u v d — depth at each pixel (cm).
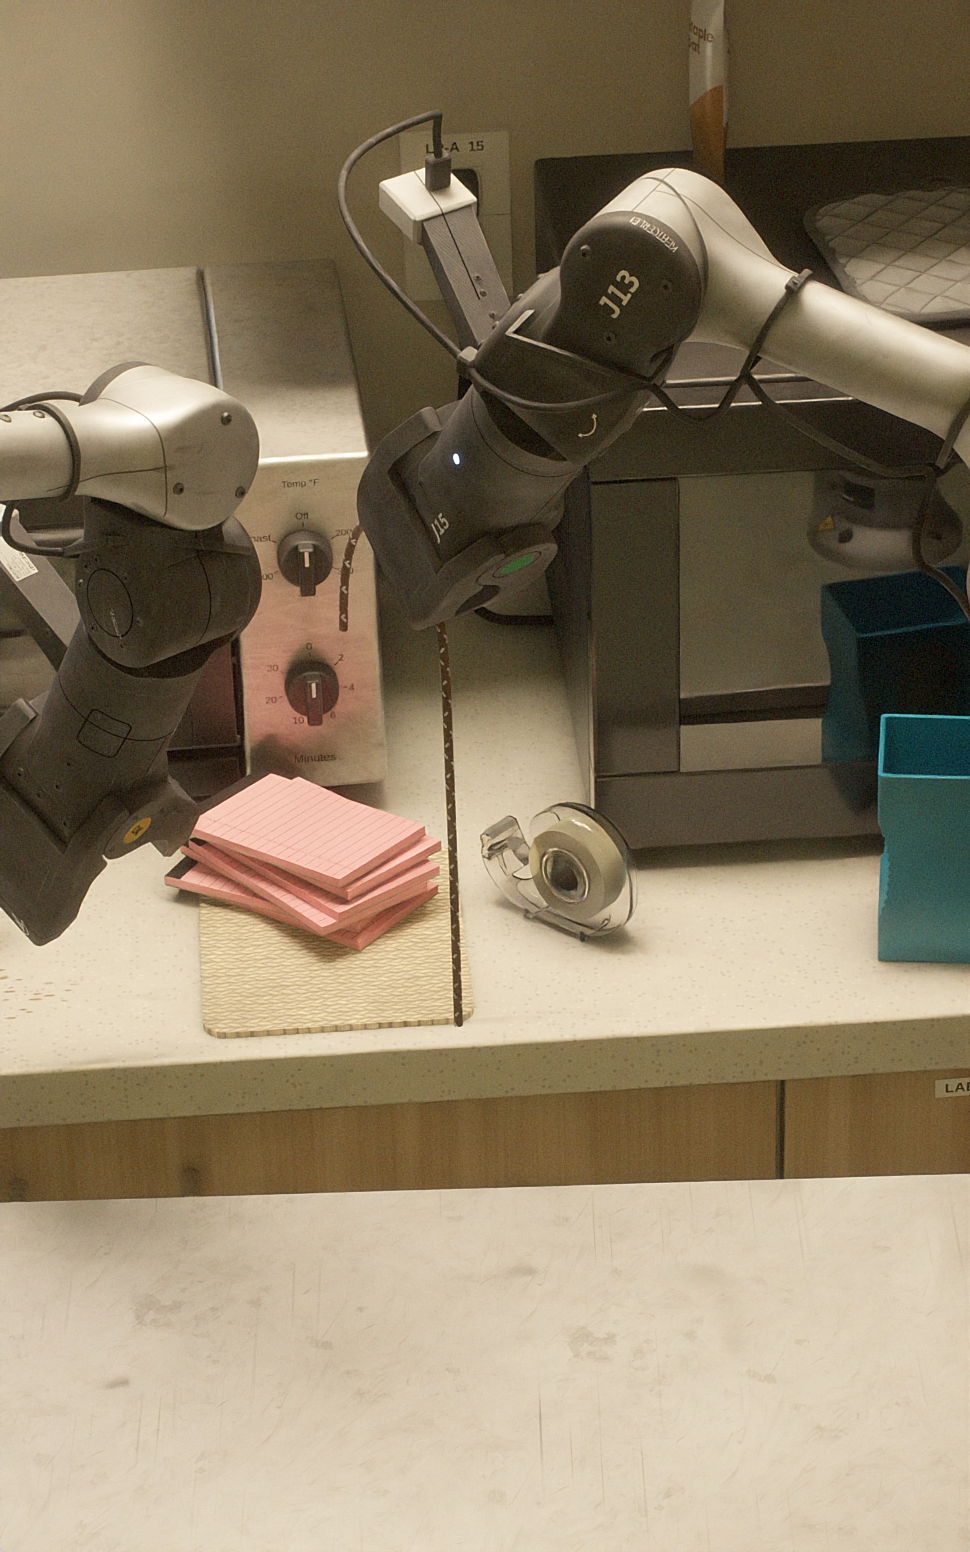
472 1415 204.3
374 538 208.8
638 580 232.5
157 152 265.5
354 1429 203.7
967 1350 207.7
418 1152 233.2
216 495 195.7
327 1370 207.7
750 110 266.9
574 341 186.4
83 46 261.7
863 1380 205.9
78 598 200.3
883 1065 229.5
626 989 231.1
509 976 232.6
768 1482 199.3
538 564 205.5
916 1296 211.6
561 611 257.6
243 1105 227.8
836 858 242.6
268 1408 205.3
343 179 193.8
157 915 239.2
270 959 234.0
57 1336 210.7
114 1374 207.9
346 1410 204.9
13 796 210.0
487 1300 212.3
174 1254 216.5
